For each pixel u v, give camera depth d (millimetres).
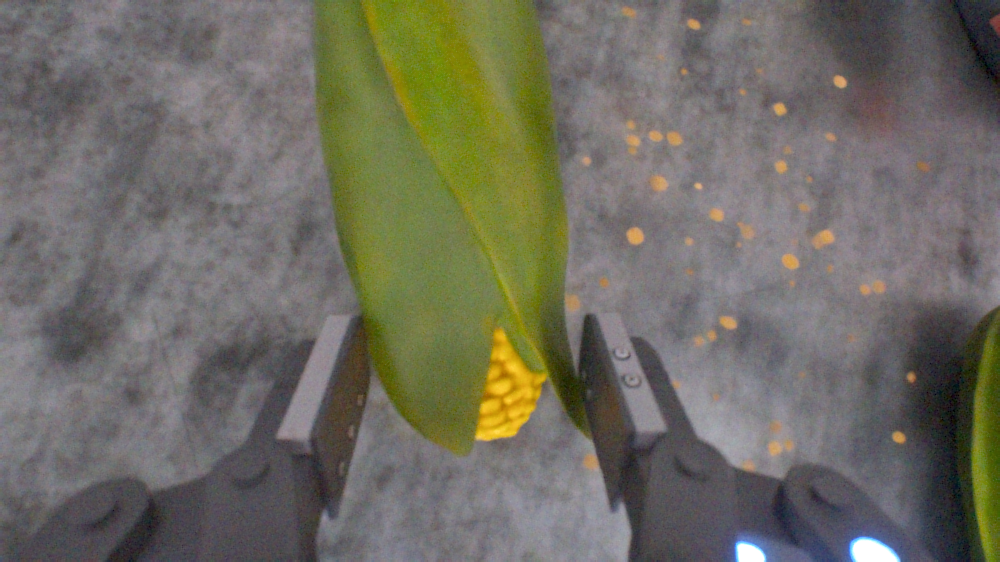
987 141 196
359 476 146
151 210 148
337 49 113
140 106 152
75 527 68
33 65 149
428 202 107
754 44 187
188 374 144
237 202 152
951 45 200
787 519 75
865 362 175
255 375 146
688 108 179
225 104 156
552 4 177
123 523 69
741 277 173
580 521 154
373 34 106
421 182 106
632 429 86
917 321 180
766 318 172
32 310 140
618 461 91
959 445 163
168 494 78
